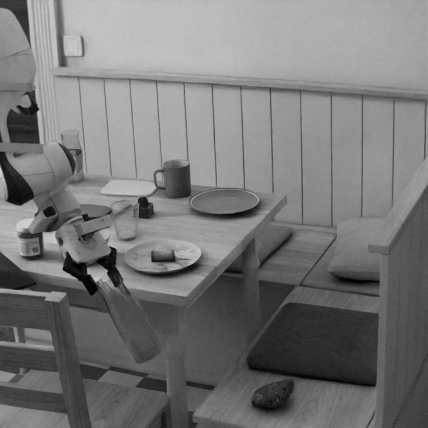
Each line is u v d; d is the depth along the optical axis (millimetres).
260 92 3479
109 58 3728
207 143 3635
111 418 2478
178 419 2656
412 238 2322
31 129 5892
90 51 3750
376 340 2714
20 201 2172
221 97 3546
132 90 3681
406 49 3260
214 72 3576
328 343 2712
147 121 3703
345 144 3420
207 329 3384
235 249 2682
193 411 3329
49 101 3887
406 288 2323
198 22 3530
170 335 2560
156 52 3640
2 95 2137
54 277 2564
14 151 2160
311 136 3461
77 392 2089
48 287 2698
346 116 3382
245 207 2914
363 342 2706
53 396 2127
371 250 2121
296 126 3470
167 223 2855
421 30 3216
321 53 3387
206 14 3506
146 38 3636
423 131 3289
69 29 3752
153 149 3735
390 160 3374
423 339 2621
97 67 3763
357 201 3478
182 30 3566
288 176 3551
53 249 2717
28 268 2608
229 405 2515
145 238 2761
